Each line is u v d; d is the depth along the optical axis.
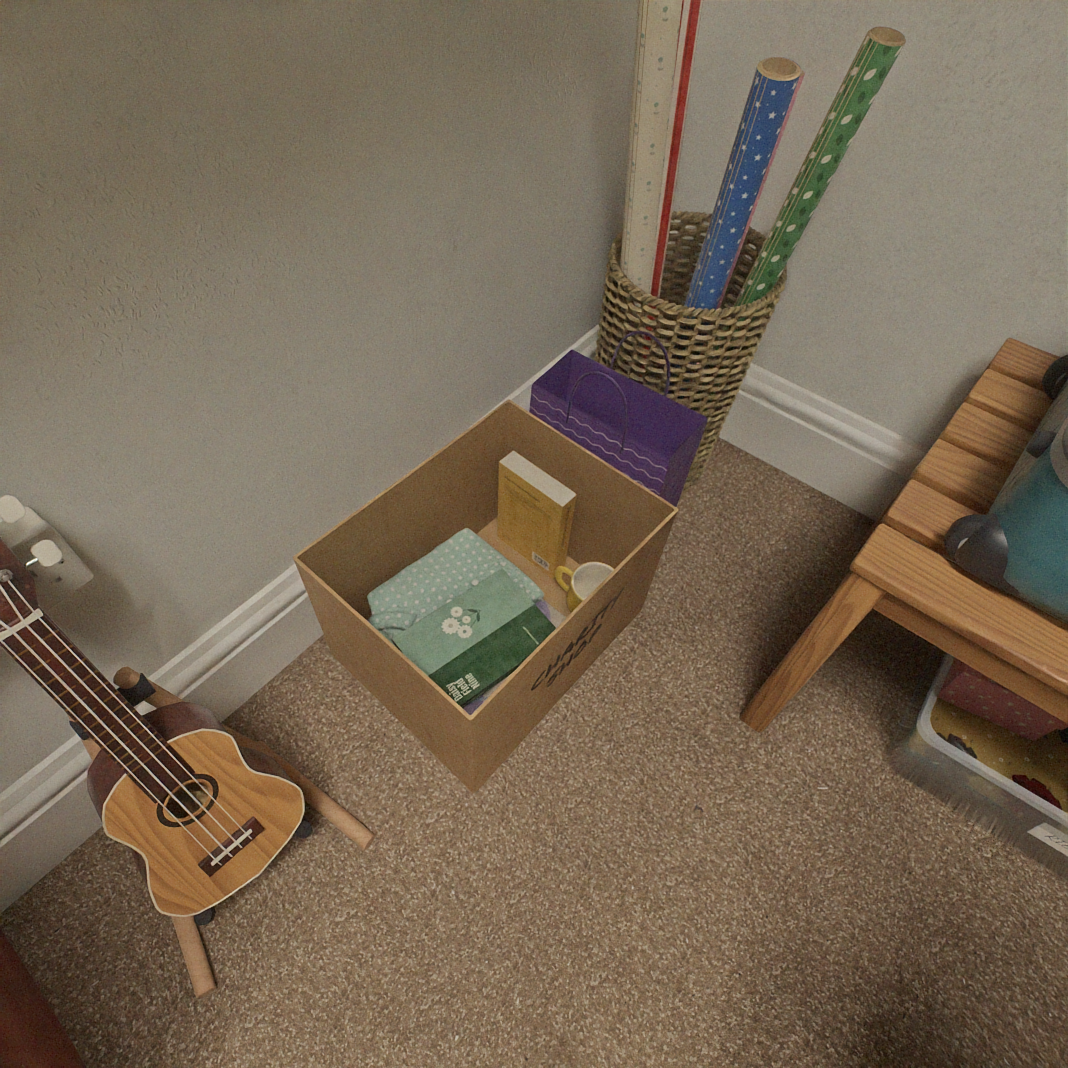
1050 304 0.915
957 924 0.894
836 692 1.071
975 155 0.872
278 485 0.860
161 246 0.588
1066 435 0.582
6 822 0.792
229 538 0.845
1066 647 0.652
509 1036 0.810
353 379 0.860
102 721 0.622
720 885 0.909
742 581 1.184
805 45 0.915
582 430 1.009
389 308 0.842
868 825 0.959
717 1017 0.827
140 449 0.680
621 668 1.081
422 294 0.875
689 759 1.002
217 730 0.708
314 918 0.873
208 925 0.866
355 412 0.897
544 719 1.029
